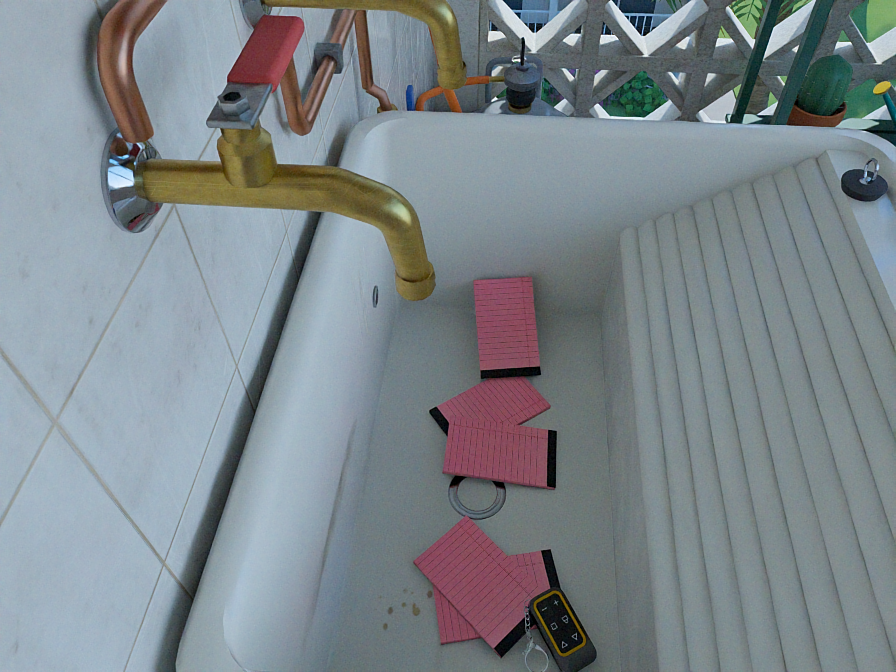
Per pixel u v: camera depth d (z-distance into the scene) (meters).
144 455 0.392
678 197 0.804
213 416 0.484
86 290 0.328
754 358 0.645
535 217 0.845
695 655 0.522
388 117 0.772
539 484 0.793
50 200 0.298
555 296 0.942
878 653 0.460
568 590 0.722
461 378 0.901
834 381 0.587
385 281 0.872
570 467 0.815
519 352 0.895
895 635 0.462
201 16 0.428
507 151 0.780
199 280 0.449
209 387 0.475
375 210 0.347
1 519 0.281
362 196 0.345
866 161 0.727
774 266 0.693
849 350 0.596
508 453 0.814
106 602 0.362
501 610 0.698
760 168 0.766
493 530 0.766
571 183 0.804
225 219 0.484
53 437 0.310
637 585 0.628
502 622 0.691
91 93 0.323
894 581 0.479
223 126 0.317
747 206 0.759
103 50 0.308
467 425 0.834
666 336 0.714
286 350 0.558
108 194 0.336
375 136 0.763
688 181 0.787
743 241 0.736
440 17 0.496
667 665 0.528
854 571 0.496
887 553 0.491
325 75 0.646
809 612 0.500
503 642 0.678
